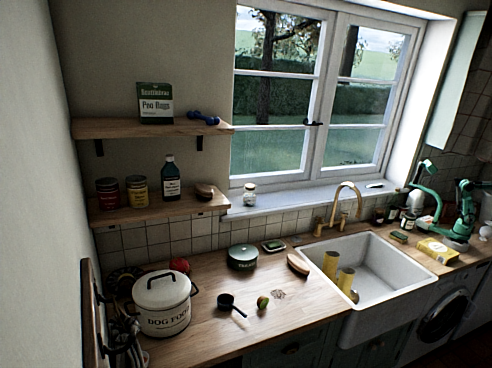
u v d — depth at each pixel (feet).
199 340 3.728
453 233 6.145
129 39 3.454
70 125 3.310
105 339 3.106
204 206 4.134
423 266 5.634
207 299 4.340
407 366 7.190
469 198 5.843
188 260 5.066
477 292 7.104
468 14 5.463
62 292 1.209
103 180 3.718
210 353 3.586
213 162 4.630
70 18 3.142
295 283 4.828
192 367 3.433
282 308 4.332
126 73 3.591
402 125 6.880
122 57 3.501
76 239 2.038
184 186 4.590
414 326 6.279
